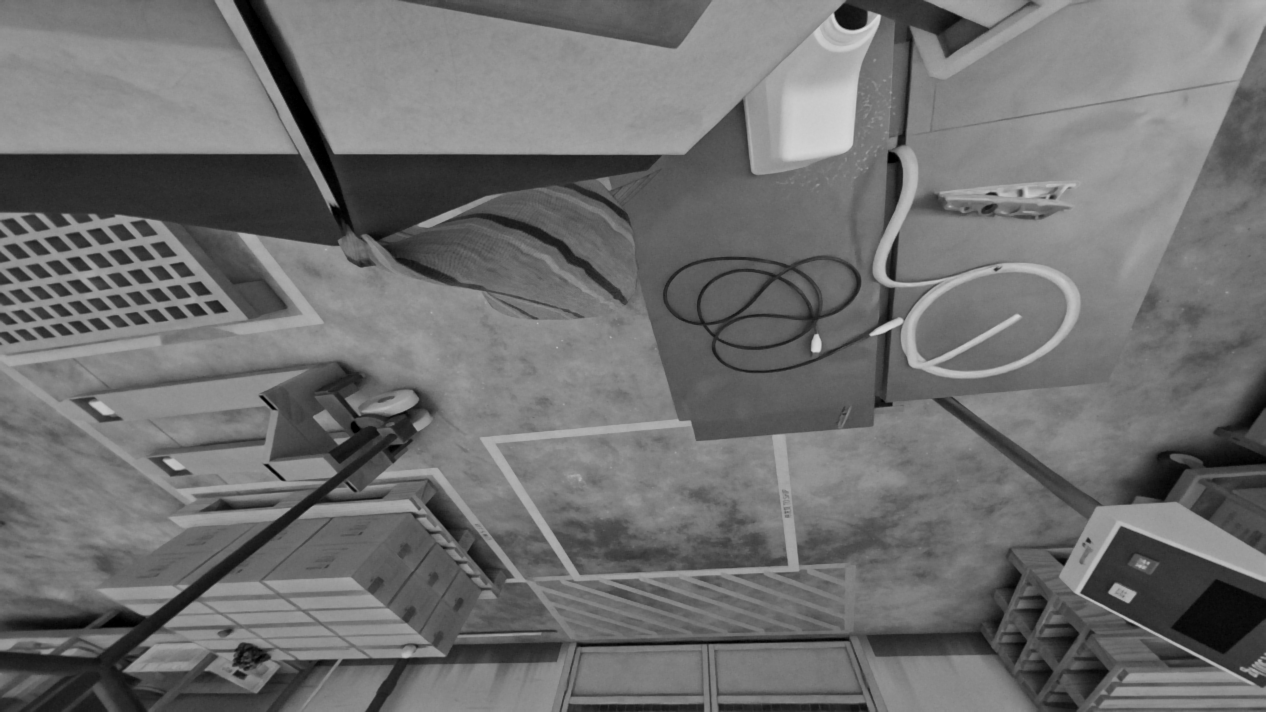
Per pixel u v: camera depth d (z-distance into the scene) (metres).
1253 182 1.001
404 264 0.078
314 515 1.731
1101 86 0.356
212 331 1.385
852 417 1.320
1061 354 0.505
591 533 1.939
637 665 2.426
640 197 0.424
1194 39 0.336
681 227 0.440
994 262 0.446
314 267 1.237
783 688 2.201
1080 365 0.513
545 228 0.101
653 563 2.059
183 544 1.708
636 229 0.443
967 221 0.423
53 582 2.462
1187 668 1.344
